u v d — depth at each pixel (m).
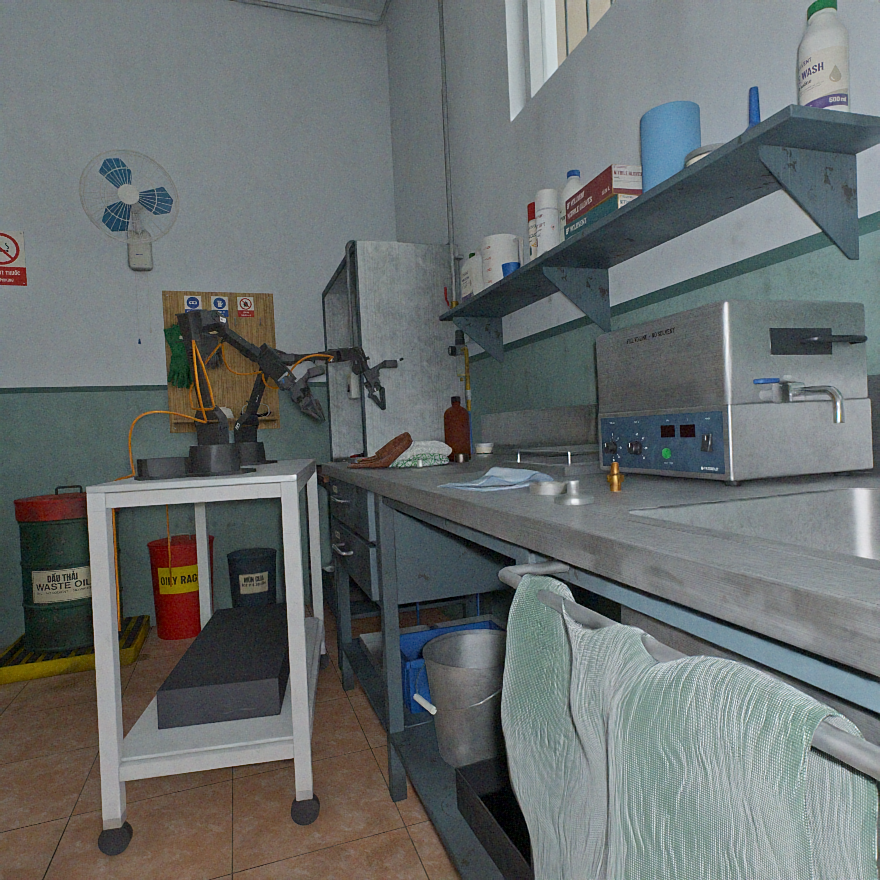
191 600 3.055
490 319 2.336
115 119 3.242
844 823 0.327
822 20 0.952
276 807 1.625
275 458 3.496
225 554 3.410
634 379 1.086
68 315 3.171
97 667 1.458
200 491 1.492
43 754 1.979
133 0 3.273
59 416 3.157
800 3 1.115
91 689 2.482
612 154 1.654
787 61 1.144
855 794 0.322
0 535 3.076
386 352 2.646
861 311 0.966
